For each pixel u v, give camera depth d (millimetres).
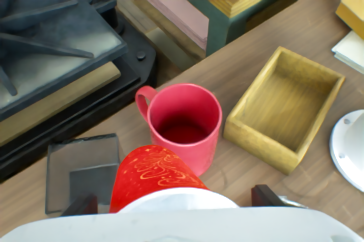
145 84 733
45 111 658
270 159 416
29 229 92
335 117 465
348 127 444
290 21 567
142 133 455
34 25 663
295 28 558
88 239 82
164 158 204
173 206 245
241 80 501
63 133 667
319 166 427
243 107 431
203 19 1010
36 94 576
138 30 895
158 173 175
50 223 95
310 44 539
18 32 653
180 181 161
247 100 430
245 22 702
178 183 158
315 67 453
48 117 660
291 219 89
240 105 418
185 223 89
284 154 388
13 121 646
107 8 708
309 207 399
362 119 392
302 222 88
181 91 388
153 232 84
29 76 594
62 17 674
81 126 690
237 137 426
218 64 518
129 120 466
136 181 174
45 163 433
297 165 428
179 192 138
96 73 707
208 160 397
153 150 225
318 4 589
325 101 437
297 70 476
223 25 679
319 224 86
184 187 148
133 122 465
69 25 662
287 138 440
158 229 85
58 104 666
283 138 440
